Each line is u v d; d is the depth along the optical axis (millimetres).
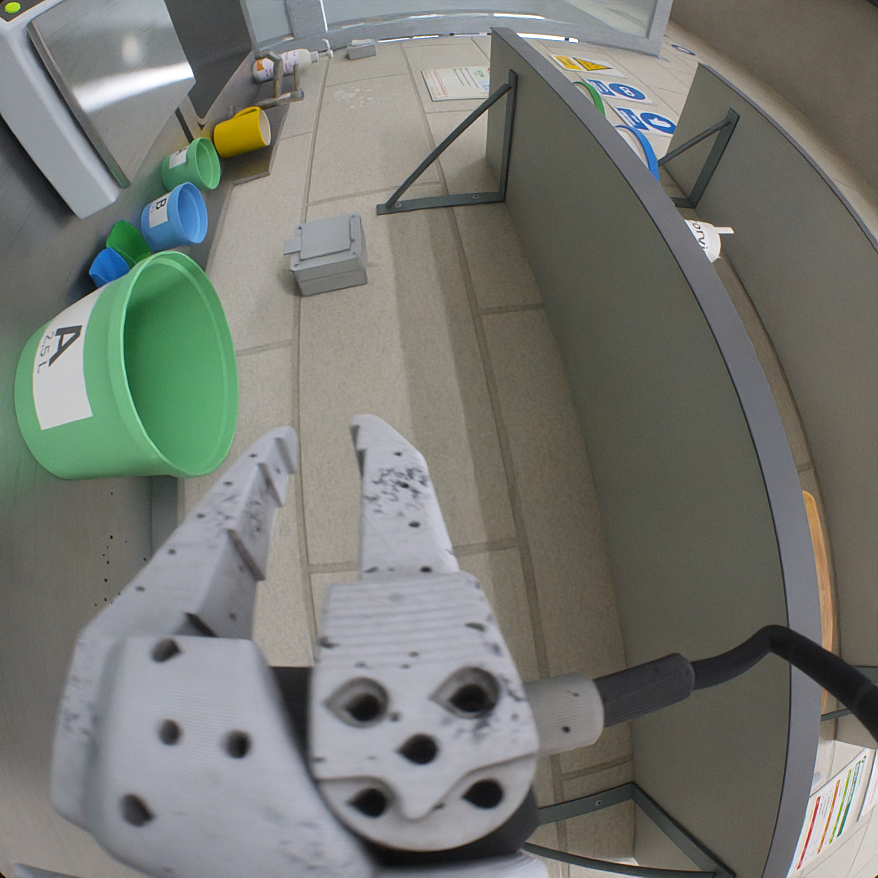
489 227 516
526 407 429
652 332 246
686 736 213
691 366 209
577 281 354
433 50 785
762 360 445
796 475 154
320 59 805
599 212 276
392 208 529
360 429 94
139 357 326
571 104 257
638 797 267
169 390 338
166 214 362
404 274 491
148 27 178
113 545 299
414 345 457
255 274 505
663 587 267
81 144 177
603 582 369
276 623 364
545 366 444
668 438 248
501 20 795
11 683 127
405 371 447
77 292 267
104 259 292
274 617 366
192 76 298
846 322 301
